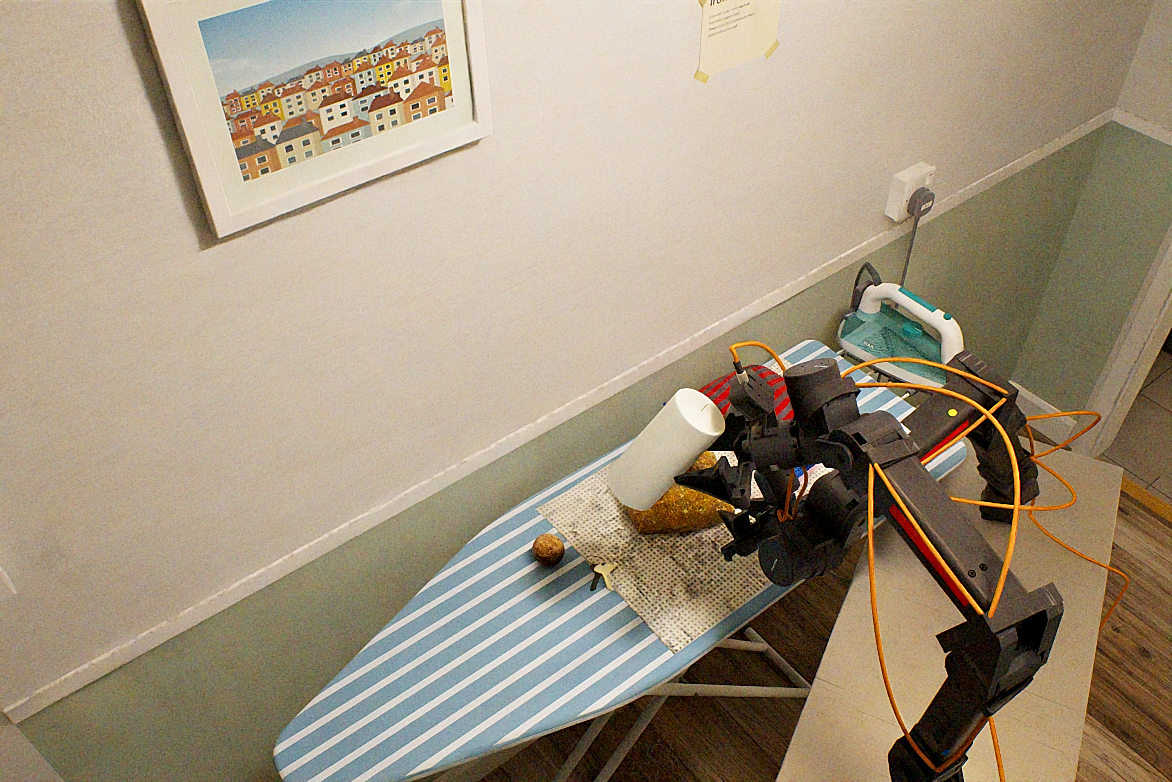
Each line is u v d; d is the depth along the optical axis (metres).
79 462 1.086
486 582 1.455
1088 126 2.212
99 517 1.144
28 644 1.183
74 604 1.192
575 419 1.625
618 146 1.333
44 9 0.820
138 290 1.016
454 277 1.281
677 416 1.141
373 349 1.264
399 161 1.101
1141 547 2.541
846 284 1.937
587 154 1.306
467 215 1.236
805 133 1.578
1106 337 2.543
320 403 1.259
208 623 1.356
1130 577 2.475
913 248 2.028
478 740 1.278
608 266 1.460
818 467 1.600
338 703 1.318
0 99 0.837
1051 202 2.335
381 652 1.373
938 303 2.255
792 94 1.502
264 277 1.102
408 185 1.154
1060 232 2.475
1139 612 2.401
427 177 1.165
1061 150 2.209
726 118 1.438
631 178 1.384
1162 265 2.318
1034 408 2.819
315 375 1.228
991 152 2.007
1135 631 2.363
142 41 0.883
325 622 1.515
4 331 0.952
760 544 1.252
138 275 1.007
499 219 1.273
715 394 1.698
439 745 1.274
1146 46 2.143
